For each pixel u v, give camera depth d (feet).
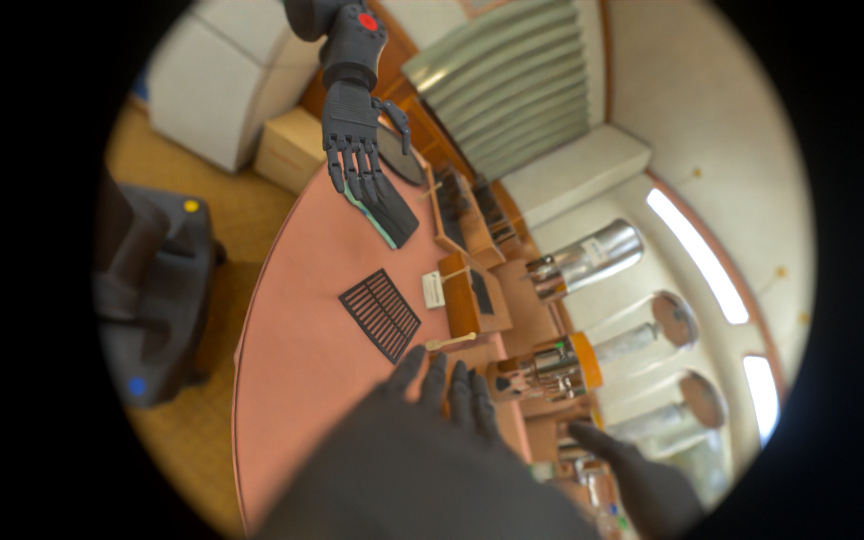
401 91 2.468
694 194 1.657
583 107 2.708
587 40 1.505
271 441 0.179
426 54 1.838
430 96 2.608
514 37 1.586
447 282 1.454
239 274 1.331
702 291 1.461
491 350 1.568
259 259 1.656
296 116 1.846
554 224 4.157
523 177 4.378
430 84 2.302
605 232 1.290
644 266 2.484
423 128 3.273
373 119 0.565
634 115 2.241
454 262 1.495
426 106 3.156
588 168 3.290
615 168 2.855
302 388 0.350
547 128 3.388
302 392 0.342
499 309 1.785
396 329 0.847
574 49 1.593
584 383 0.772
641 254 1.086
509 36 1.572
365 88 0.494
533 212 3.908
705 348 1.097
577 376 0.811
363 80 0.448
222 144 0.951
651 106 1.655
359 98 0.486
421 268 1.337
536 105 2.888
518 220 3.977
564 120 3.155
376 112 0.567
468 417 0.208
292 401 0.300
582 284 1.365
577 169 3.468
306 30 0.228
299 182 2.385
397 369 0.247
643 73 1.292
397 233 1.198
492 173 4.532
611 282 2.864
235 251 1.345
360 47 0.339
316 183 0.740
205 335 0.718
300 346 0.417
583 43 1.450
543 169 4.079
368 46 0.357
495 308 1.668
